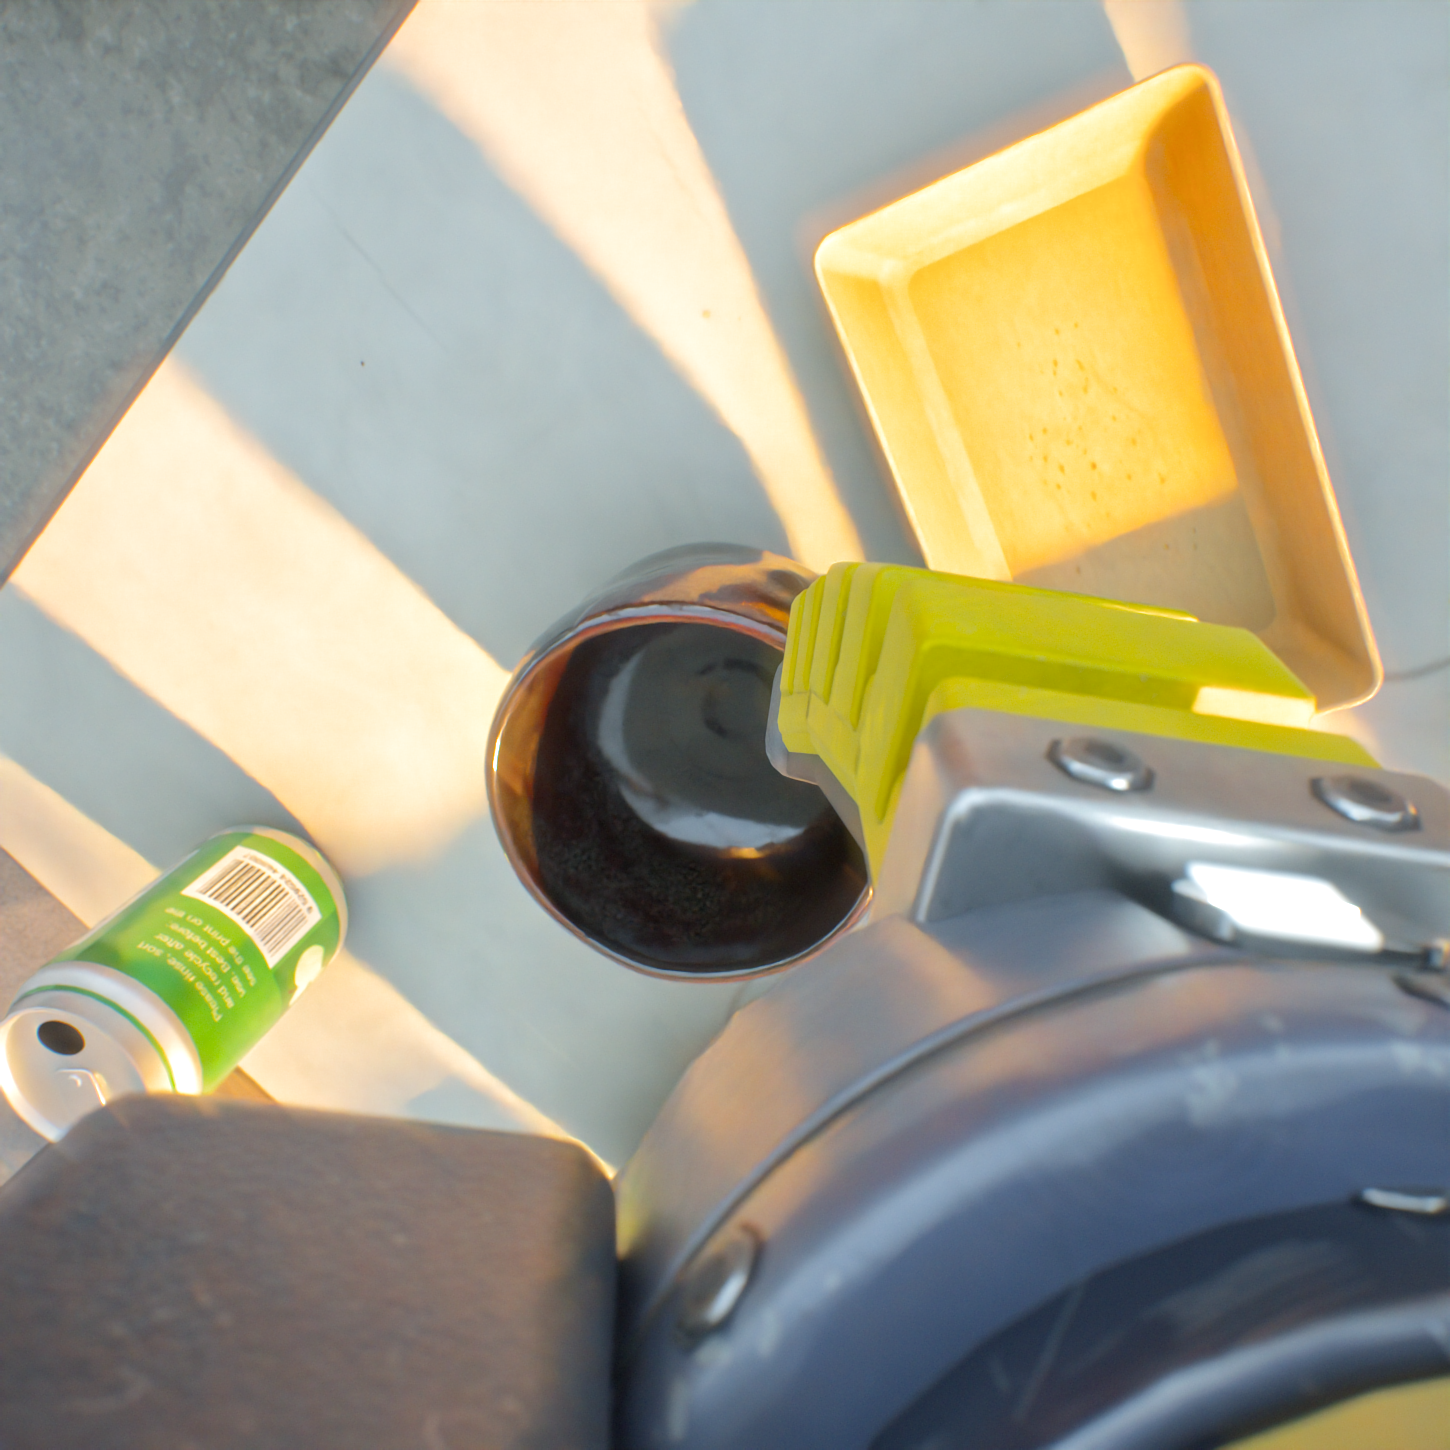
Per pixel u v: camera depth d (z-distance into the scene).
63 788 0.489
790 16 0.328
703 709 0.395
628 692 0.394
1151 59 0.314
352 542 0.418
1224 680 0.068
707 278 0.359
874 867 0.072
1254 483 0.344
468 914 0.469
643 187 0.353
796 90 0.335
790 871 0.388
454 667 0.428
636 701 0.396
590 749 0.396
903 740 0.069
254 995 0.409
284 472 0.413
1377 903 0.052
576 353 0.376
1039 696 0.061
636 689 0.394
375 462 0.405
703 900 0.384
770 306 0.358
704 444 0.378
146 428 0.418
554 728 0.379
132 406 0.416
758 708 0.391
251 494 0.419
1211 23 0.309
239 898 0.421
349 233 0.377
